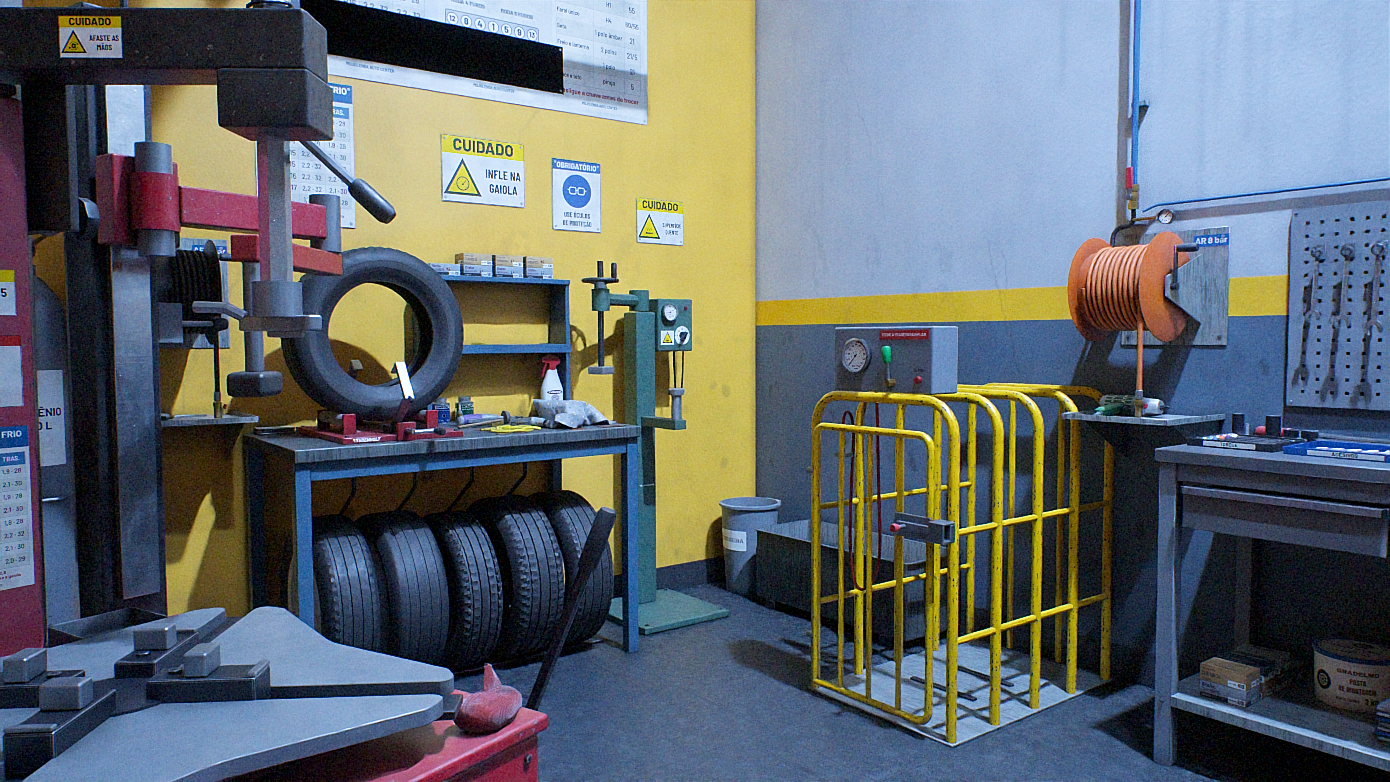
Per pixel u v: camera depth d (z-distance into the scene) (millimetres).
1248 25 2944
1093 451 3394
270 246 1461
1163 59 3152
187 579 3286
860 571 3352
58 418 2853
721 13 4593
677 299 4231
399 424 3087
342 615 2983
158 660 1316
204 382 3294
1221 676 2606
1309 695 2650
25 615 1505
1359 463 2321
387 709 1211
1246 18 2947
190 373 3267
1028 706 3080
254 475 3338
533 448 3361
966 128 3769
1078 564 3455
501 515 3463
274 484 3445
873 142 4149
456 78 3795
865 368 3017
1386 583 2709
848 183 4272
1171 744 2664
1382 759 2259
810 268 4479
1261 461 2435
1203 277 3072
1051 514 3069
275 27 1418
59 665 1380
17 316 1485
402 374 3110
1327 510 2312
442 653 3238
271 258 1463
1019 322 3612
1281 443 2568
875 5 4113
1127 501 3302
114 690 1202
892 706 2945
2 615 1478
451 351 3376
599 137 4209
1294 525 2392
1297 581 2890
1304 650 2881
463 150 3825
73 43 1411
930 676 2816
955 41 3795
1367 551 2270
